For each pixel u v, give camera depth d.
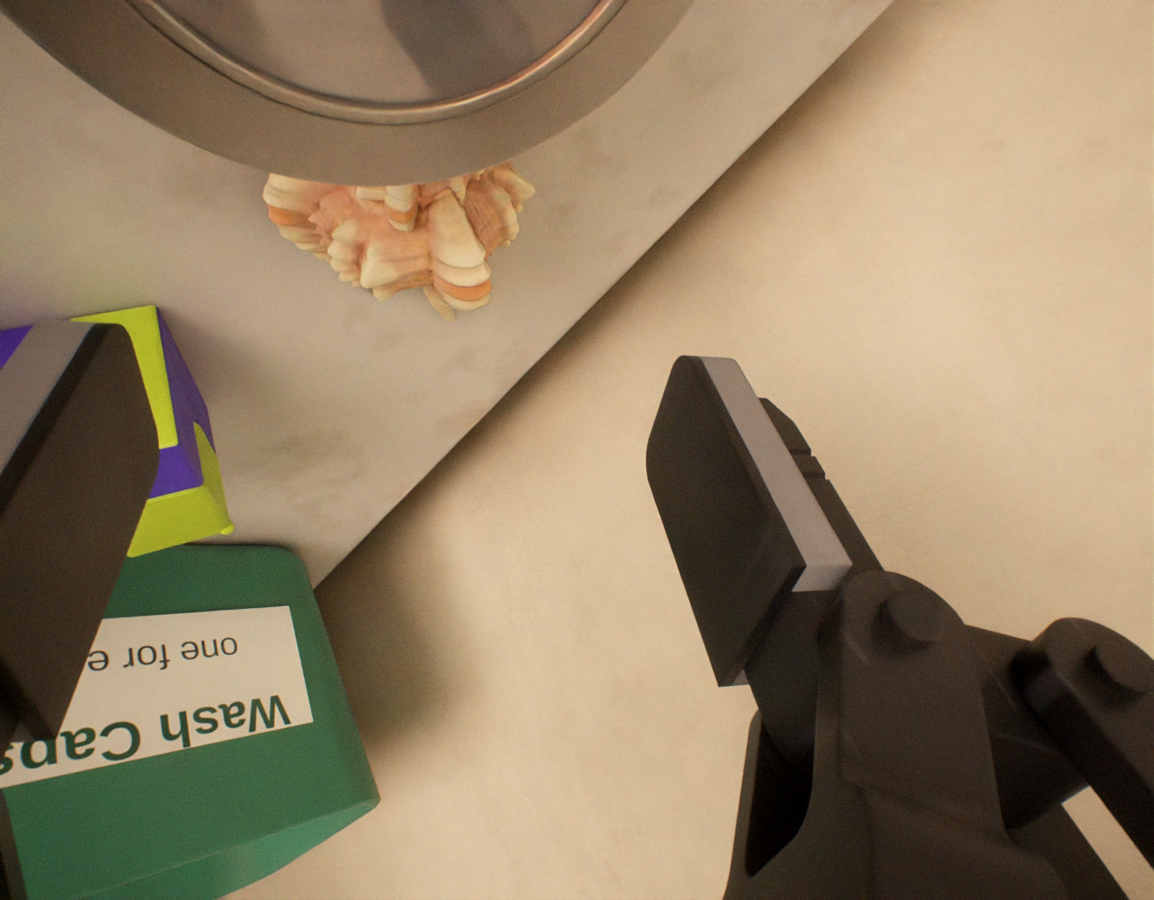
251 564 0.244
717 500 0.079
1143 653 0.063
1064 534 0.175
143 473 0.081
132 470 0.077
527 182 0.137
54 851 0.161
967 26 0.203
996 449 0.187
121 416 0.074
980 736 0.053
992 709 0.061
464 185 0.127
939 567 0.193
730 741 0.227
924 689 0.055
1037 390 0.182
